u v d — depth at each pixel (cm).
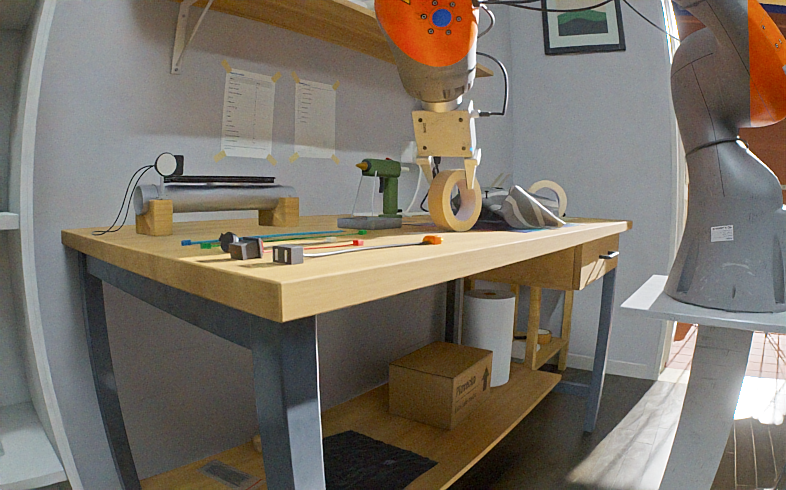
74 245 62.1
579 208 208.0
